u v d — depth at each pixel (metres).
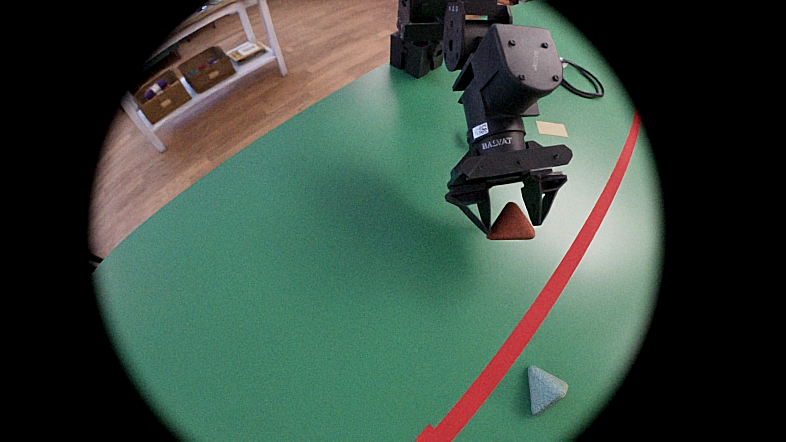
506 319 0.299
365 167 0.406
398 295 0.316
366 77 0.513
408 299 0.313
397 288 0.319
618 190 0.379
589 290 0.310
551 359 0.276
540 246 0.339
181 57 2.355
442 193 0.381
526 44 0.189
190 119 1.833
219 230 0.362
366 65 2.046
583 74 0.527
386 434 0.250
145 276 0.332
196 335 0.297
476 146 0.270
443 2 0.370
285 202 0.380
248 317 0.307
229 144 1.682
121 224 1.427
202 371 0.278
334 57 2.121
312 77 1.991
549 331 0.290
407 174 0.398
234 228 0.363
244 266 0.337
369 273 0.329
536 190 0.257
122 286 0.325
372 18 2.473
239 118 1.800
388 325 0.300
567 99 0.482
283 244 0.350
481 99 0.236
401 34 0.441
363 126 0.447
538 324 0.294
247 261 0.340
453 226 0.356
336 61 2.089
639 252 0.329
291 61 2.121
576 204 0.368
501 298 0.310
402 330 0.297
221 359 0.285
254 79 2.022
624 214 0.359
